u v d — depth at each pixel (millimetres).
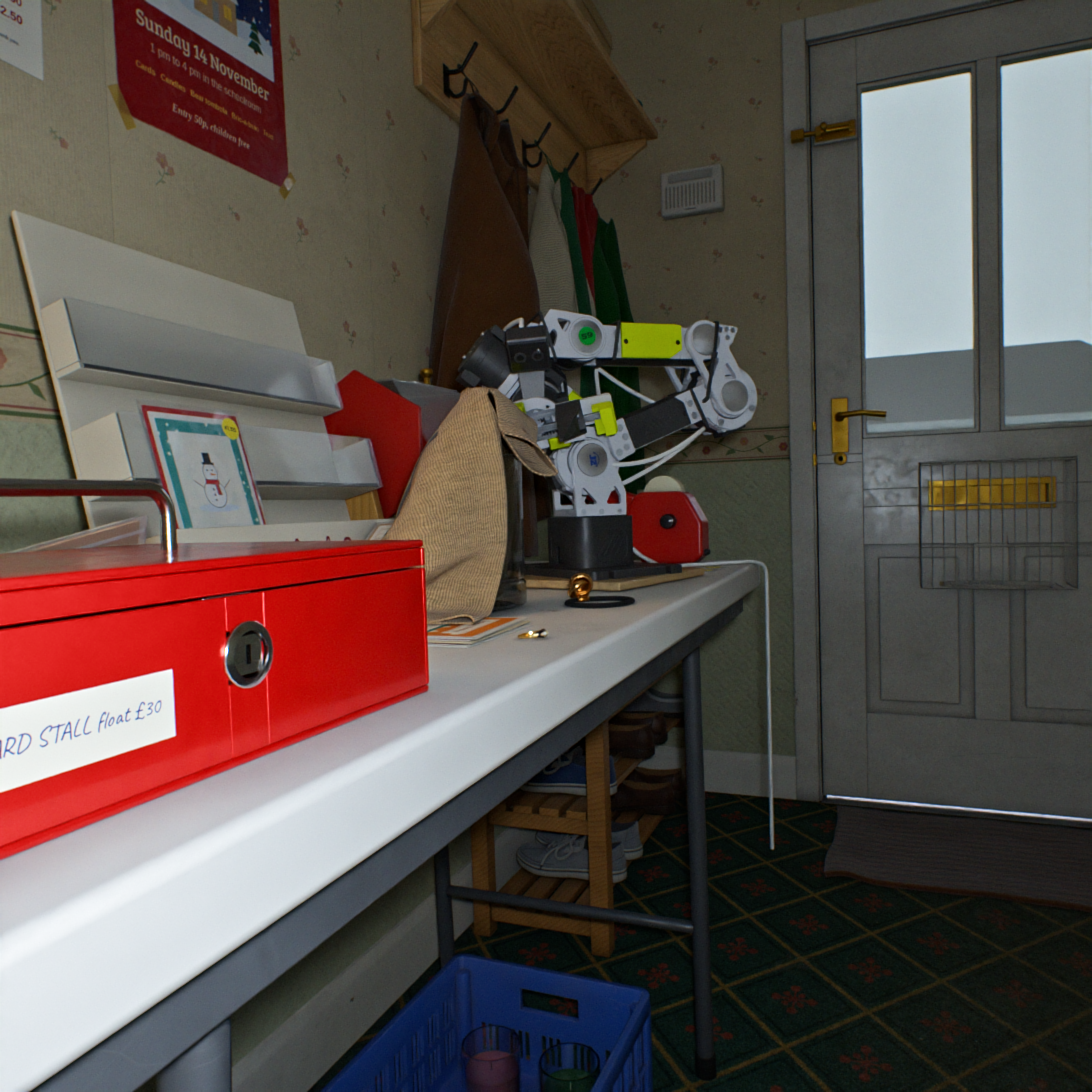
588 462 972
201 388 833
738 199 2373
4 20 848
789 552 2370
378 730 359
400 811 338
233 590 311
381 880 365
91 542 456
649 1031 1166
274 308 1024
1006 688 2193
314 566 352
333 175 1351
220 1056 299
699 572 1030
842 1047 1310
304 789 289
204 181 1095
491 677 463
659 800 2096
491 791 465
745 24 2342
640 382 2500
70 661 252
